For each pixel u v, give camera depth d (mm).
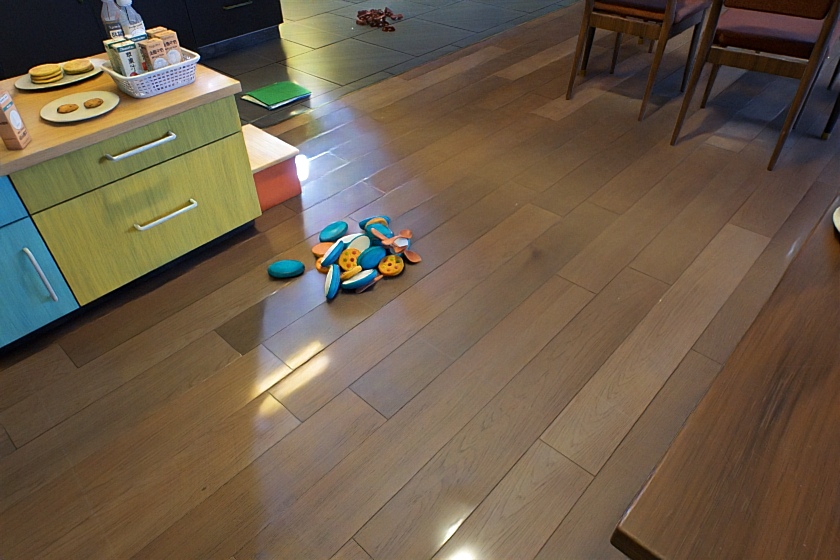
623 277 1773
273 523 1188
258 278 1816
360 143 2531
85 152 1452
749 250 1862
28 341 1623
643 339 1567
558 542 1142
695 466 443
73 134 1408
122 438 1361
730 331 1581
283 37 3759
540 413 1386
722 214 2027
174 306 1722
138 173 1580
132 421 1398
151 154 1584
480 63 3279
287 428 1371
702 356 1513
